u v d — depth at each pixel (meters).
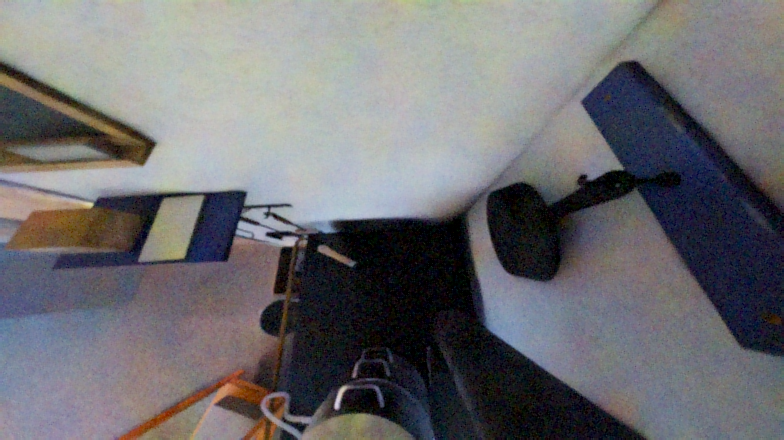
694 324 0.201
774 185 0.151
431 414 0.632
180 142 0.383
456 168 0.523
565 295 0.365
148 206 0.579
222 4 0.196
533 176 0.427
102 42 0.222
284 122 0.345
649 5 0.210
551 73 0.279
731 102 0.168
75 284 1.282
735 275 0.159
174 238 0.526
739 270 0.157
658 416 0.238
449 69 0.268
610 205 0.273
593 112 0.263
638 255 0.244
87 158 0.348
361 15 0.208
